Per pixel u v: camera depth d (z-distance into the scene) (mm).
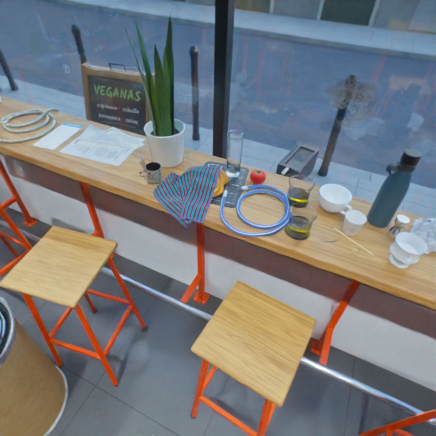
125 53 5723
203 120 3933
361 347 1682
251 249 1569
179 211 1043
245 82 4874
